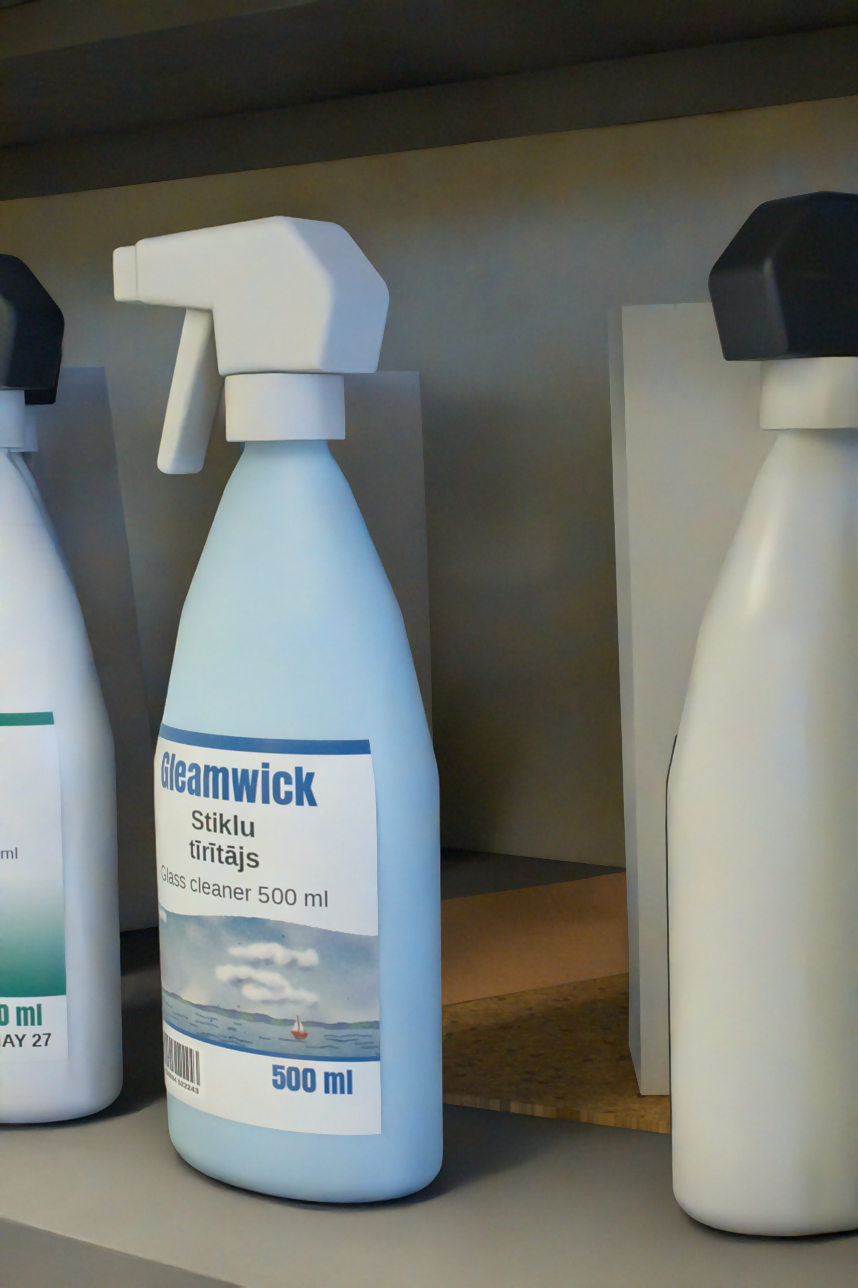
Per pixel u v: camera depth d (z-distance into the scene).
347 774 0.532
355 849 0.533
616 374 0.633
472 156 1.017
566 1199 0.551
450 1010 0.729
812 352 0.510
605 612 0.995
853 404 0.513
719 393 0.611
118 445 1.170
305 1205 0.550
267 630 0.541
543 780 1.024
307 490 0.546
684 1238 0.522
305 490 0.546
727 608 0.514
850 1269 0.500
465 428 1.033
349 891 0.534
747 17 0.873
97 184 1.153
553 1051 0.677
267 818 0.539
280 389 0.544
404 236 1.045
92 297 1.172
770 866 0.505
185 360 0.573
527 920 0.860
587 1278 0.498
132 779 0.878
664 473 0.616
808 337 0.508
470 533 1.037
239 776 0.543
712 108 0.933
